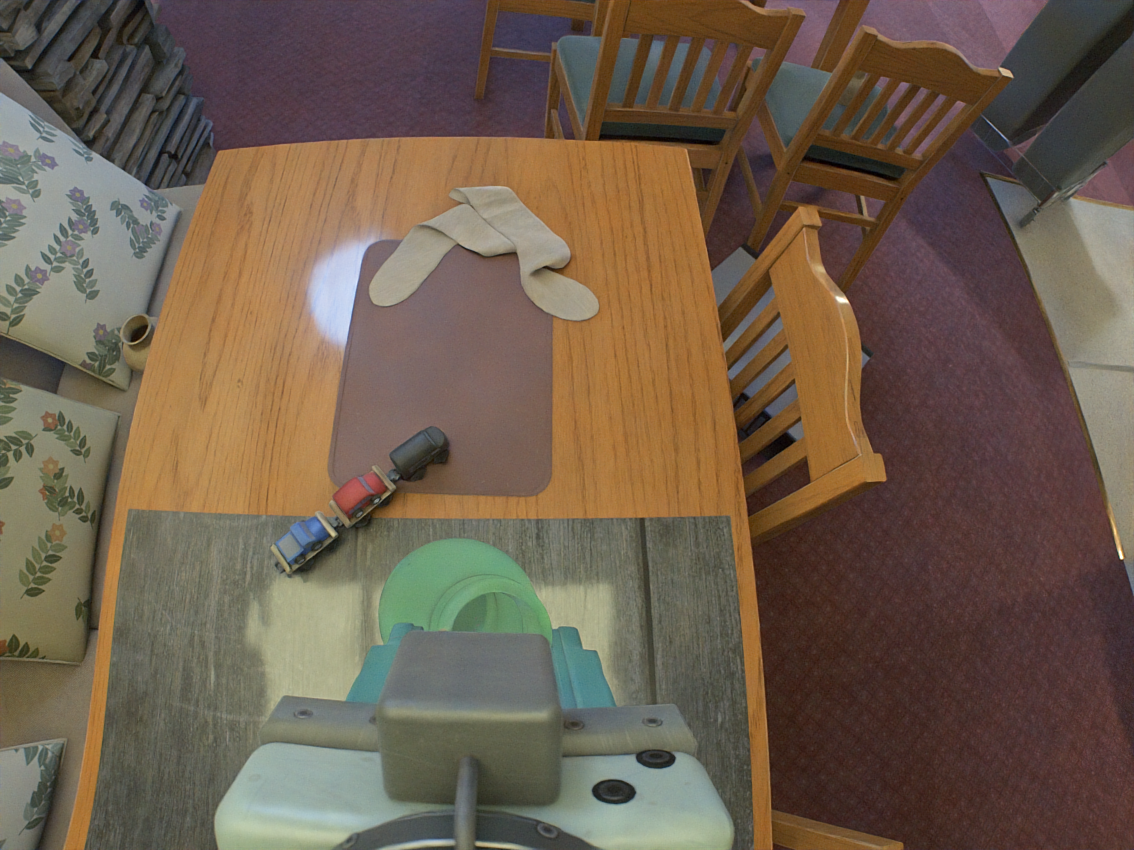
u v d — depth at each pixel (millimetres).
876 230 1529
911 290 1805
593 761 116
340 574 603
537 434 683
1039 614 1433
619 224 810
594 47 1399
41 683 753
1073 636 1416
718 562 649
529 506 653
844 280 1719
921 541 1483
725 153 1350
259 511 617
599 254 786
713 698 594
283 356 688
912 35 2530
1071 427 1692
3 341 838
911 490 1535
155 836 474
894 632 1384
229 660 554
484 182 816
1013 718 1315
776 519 750
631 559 641
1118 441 1699
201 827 484
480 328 725
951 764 1260
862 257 1623
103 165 902
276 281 725
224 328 694
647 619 619
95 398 936
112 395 940
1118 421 1732
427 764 96
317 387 678
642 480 676
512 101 1931
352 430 662
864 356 1476
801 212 724
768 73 1094
